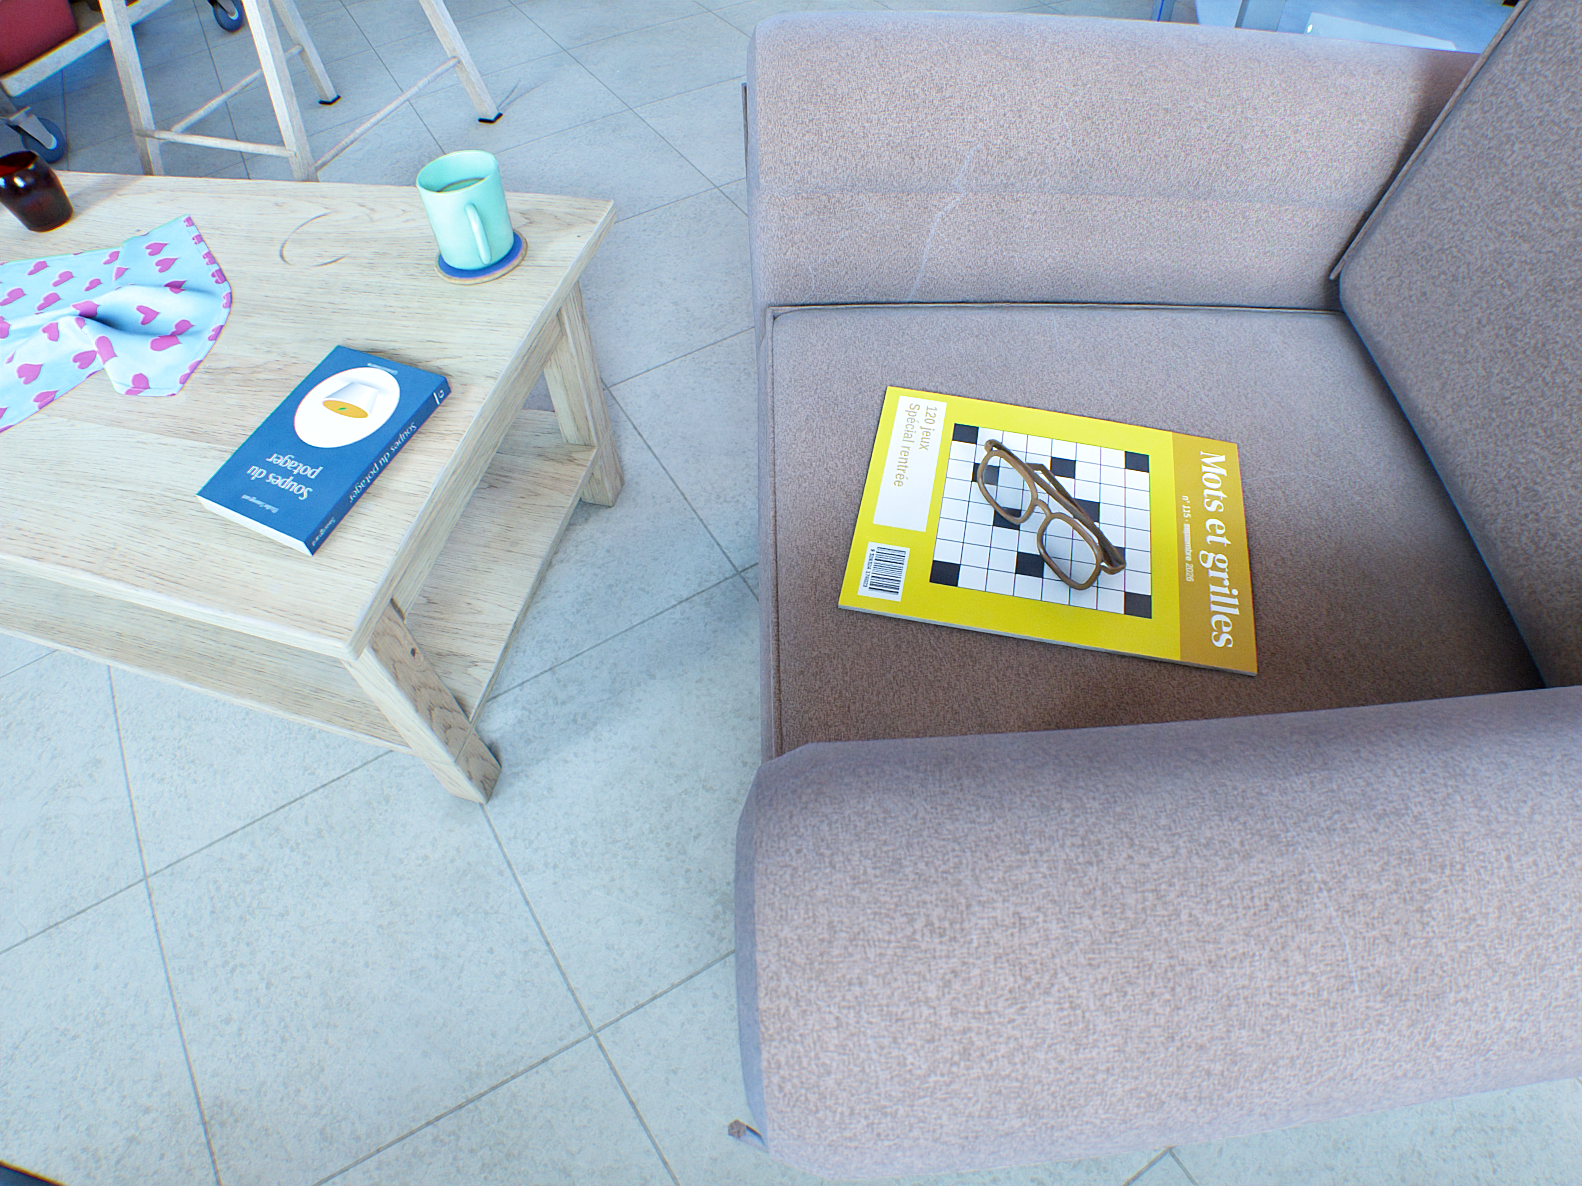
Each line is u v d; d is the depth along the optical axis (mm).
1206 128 702
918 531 649
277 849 940
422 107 1918
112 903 890
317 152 1816
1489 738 344
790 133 694
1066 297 833
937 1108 287
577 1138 788
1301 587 630
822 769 346
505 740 1030
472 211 781
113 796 964
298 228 919
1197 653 594
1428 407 672
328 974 864
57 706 1030
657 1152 784
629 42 2092
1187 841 312
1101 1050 286
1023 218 761
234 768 994
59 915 878
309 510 662
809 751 367
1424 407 676
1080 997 287
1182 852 308
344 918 900
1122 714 572
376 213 930
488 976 874
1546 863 303
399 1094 800
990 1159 304
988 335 778
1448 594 628
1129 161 718
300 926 891
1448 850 306
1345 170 722
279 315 829
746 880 320
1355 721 366
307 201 951
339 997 851
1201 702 577
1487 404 613
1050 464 688
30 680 1050
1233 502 670
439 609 992
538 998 864
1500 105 600
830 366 752
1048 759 348
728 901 930
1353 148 711
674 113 1865
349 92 1985
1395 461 706
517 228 904
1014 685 584
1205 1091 293
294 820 961
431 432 734
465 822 971
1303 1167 770
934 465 685
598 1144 786
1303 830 313
